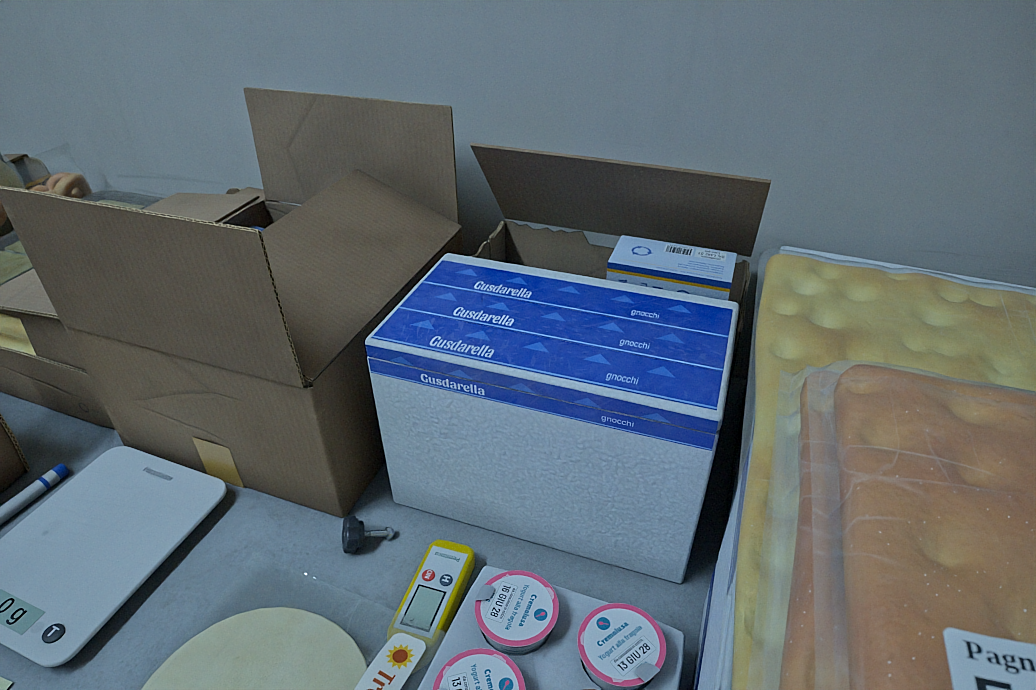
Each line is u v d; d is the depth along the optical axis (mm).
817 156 674
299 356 562
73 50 932
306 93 766
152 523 628
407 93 793
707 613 514
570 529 601
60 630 532
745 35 634
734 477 643
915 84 607
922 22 577
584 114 734
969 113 604
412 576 603
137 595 583
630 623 490
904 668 204
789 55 631
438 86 774
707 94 678
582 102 727
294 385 553
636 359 526
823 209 703
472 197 845
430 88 779
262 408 597
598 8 666
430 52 754
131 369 636
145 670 526
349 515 660
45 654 517
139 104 947
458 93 771
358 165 794
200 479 675
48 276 589
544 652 491
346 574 604
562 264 834
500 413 545
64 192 978
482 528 647
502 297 604
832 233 714
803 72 635
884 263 653
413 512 664
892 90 617
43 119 1035
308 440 597
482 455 583
